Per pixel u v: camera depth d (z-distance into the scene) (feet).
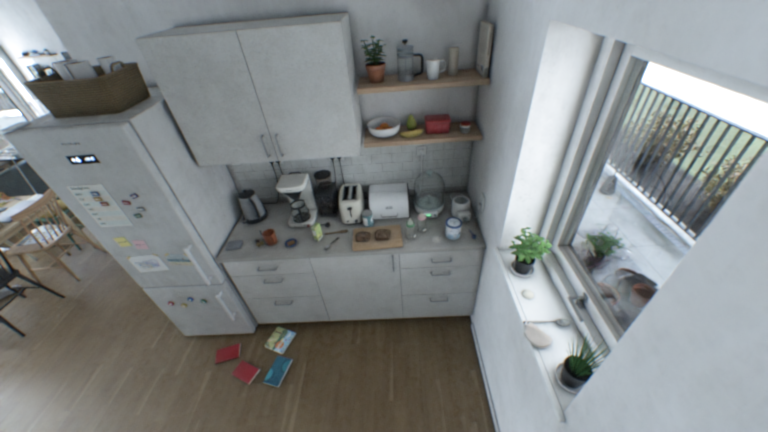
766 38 1.441
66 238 12.464
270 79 5.169
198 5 5.485
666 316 2.080
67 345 8.623
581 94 3.875
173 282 6.980
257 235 7.191
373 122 6.625
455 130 6.442
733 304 1.652
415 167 7.515
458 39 5.810
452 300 7.658
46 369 8.109
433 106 6.605
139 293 9.913
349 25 5.596
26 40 18.684
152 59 4.980
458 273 7.018
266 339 8.319
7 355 8.517
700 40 1.749
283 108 5.476
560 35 3.468
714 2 1.662
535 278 5.063
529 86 3.971
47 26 18.222
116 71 4.998
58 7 5.508
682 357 1.976
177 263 6.573
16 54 19.169
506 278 5.106
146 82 6.310
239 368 7.694
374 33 5.751
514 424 5.283
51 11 5.546
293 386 7.313
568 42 3.512
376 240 6.668
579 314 4.122
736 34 1.565
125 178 5.243
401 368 7.456
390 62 6.063
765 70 1.452
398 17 5.591
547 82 3.785
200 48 4.879
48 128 4.793
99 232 6.024
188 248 6.135
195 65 5.035
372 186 7.571
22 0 17.428
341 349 7.943
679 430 2.029
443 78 5.725
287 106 5.453
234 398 7.200
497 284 5.801
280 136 5.809
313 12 5.546
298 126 5.685
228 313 7.405
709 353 1.798
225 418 6.883
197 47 4.870
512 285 5.001
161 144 5.421
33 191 14.093
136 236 6.089
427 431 6.412
